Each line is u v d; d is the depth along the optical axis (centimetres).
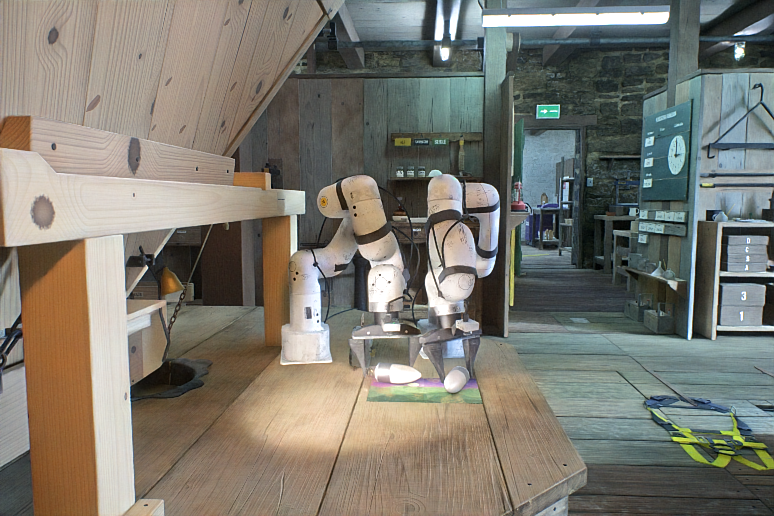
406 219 449.5
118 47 71.4
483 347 163.8
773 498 201.3
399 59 855.9
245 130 125.8
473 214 142.2
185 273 494.9
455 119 468.7
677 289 428.8
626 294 635.3
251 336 176.9
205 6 85.6
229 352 158.4
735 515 190.8
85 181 63.7
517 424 107.6
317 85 472.6
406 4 654.6
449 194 131.2
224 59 100.5
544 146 1399.6
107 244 68.3
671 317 455.3
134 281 113.7
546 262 958.8
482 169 471.4
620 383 328.4
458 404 118.1
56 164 64.5
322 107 474.1
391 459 93.1
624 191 856.3
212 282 295.3
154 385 155.4
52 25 59.5
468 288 124.4
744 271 424.6
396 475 87.6
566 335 443.3
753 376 339.9
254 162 481.9
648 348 404.1
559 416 277.6
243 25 100.6
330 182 479.8
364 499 80.6
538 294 635.7
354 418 110.5
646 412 282.4
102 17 65.9
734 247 423.1
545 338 433.6
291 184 481.9
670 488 208.2
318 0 127.6
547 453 95.3
